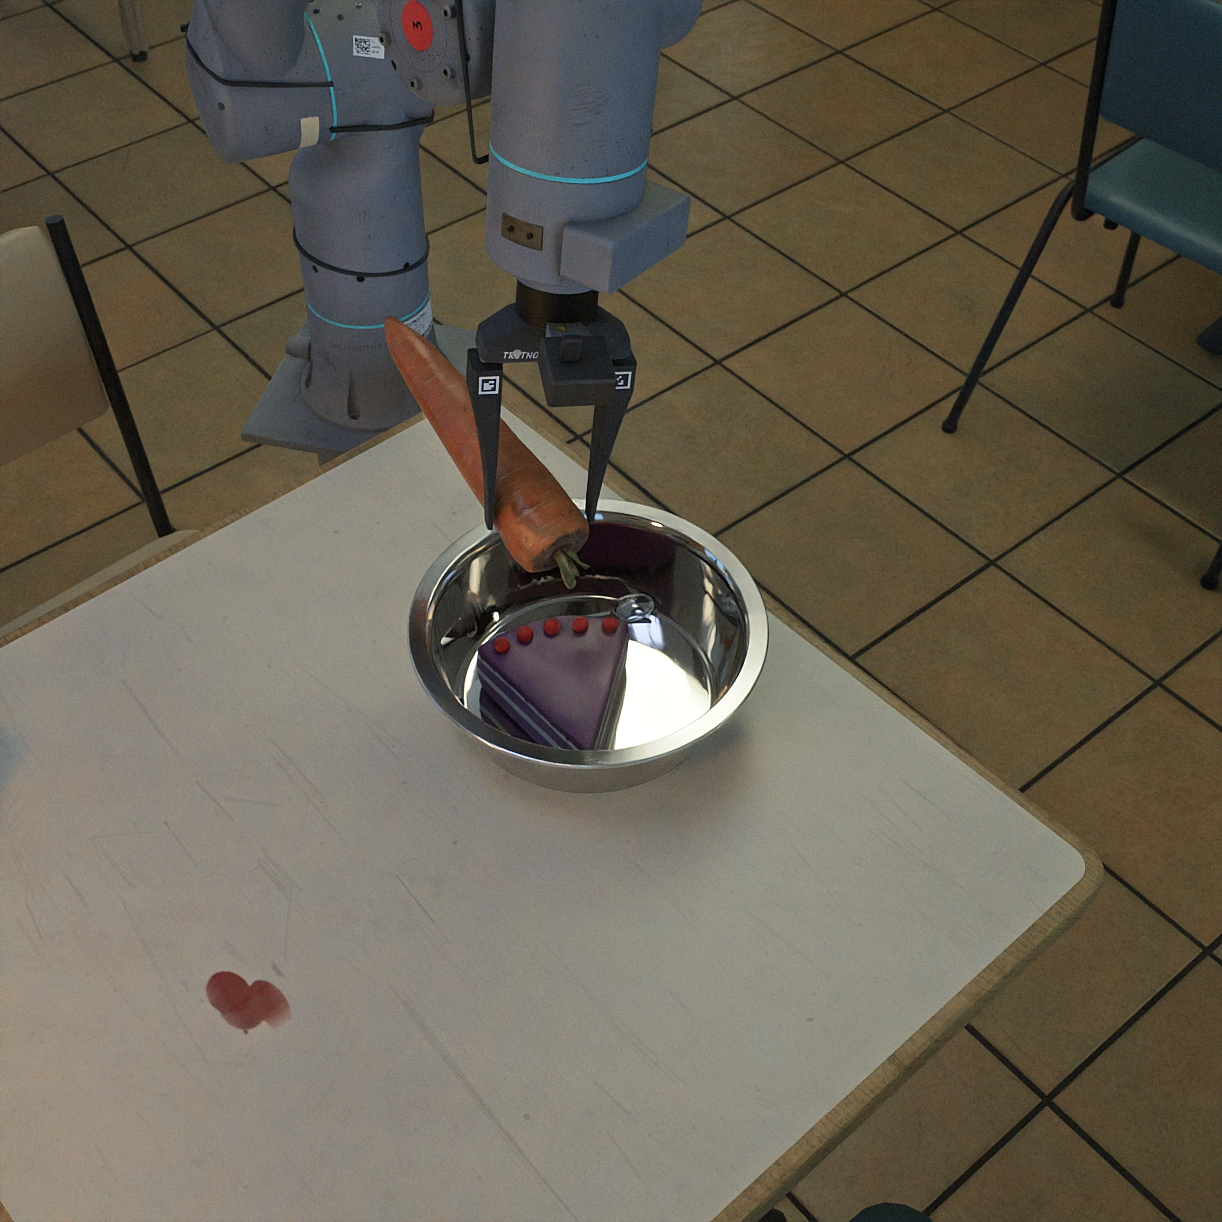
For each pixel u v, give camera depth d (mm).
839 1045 1115
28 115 3300
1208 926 2053
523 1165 1053
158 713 1302
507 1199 1038
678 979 1147
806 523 2535
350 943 1162
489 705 1309
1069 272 2999
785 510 2554
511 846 1221
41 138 3243
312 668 1337
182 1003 1128
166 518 1888
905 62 3510
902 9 3671
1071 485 2605
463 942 1165
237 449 2628
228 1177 1044
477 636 1351
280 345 2811
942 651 2359
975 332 2871
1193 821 2162
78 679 1324
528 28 920
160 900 1184
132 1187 1039
